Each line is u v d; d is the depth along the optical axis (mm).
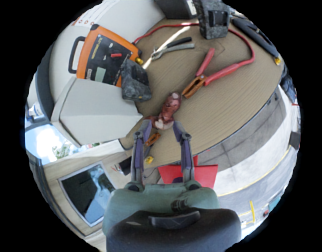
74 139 84
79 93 64
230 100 84
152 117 162
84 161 427
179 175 273
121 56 125
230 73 66
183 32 69
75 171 255
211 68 86
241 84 58
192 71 111
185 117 147
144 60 169
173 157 187
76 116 56
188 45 81
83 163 402
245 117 70
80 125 76
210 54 63
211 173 186
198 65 99
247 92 54
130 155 348
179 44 96
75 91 55
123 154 978
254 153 362
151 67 163
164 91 161
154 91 176
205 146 133
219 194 722
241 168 504
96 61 81
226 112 95
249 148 437
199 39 63
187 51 96
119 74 189
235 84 68
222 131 106
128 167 288
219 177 758
